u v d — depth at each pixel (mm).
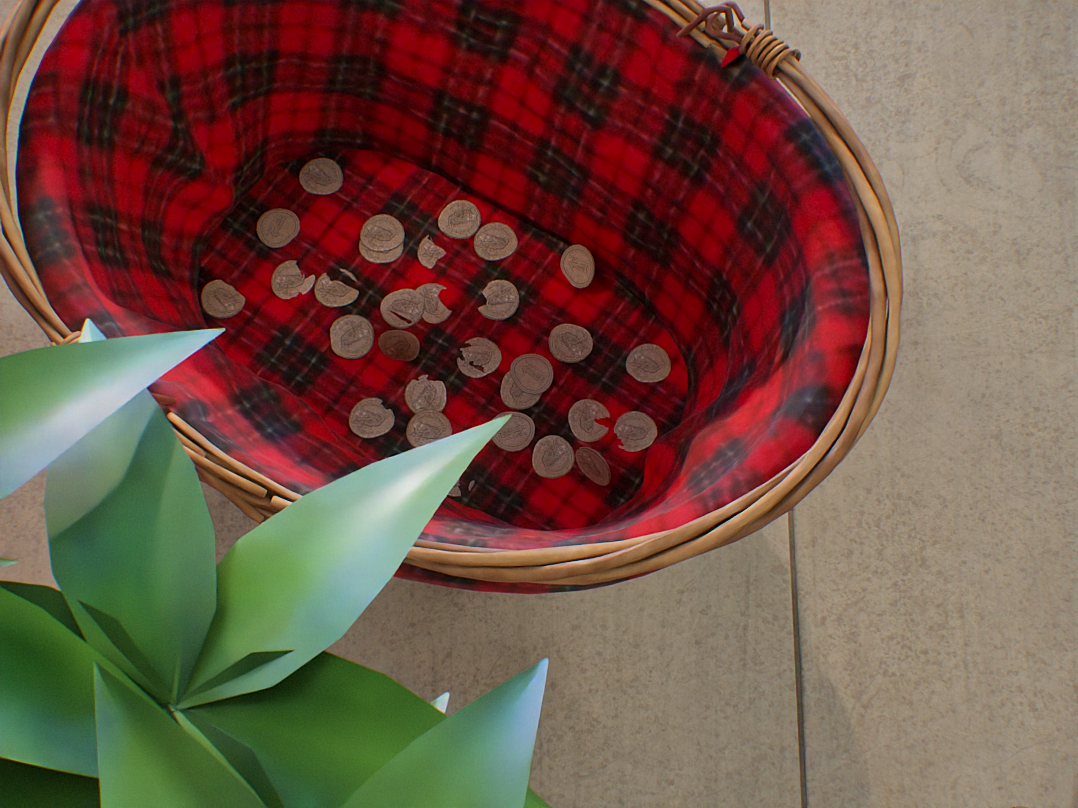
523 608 1132
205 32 1106
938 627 1131
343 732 482
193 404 998
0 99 1023
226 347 1163
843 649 1127
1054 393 1176
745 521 955
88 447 509
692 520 974
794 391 999
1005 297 1194
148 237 1118
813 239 1023
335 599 487
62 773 476
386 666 1121
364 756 482
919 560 1143
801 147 1036
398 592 1135
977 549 1146
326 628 483
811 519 1150
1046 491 1157
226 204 1160
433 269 1179
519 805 446
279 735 481
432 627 1128
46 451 488
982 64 1243
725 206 1085
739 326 1090
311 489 996
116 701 463
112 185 1080
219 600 490
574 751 1107
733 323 1099
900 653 1126
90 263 1035
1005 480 1159
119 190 1085
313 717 482
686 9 1059
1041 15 1254
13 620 476
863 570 1141
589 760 1106
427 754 448
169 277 1131
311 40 1132
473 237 1187
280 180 1197
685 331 1146
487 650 1125
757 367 1063
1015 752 1110
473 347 1164
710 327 1125
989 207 1212
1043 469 1161
